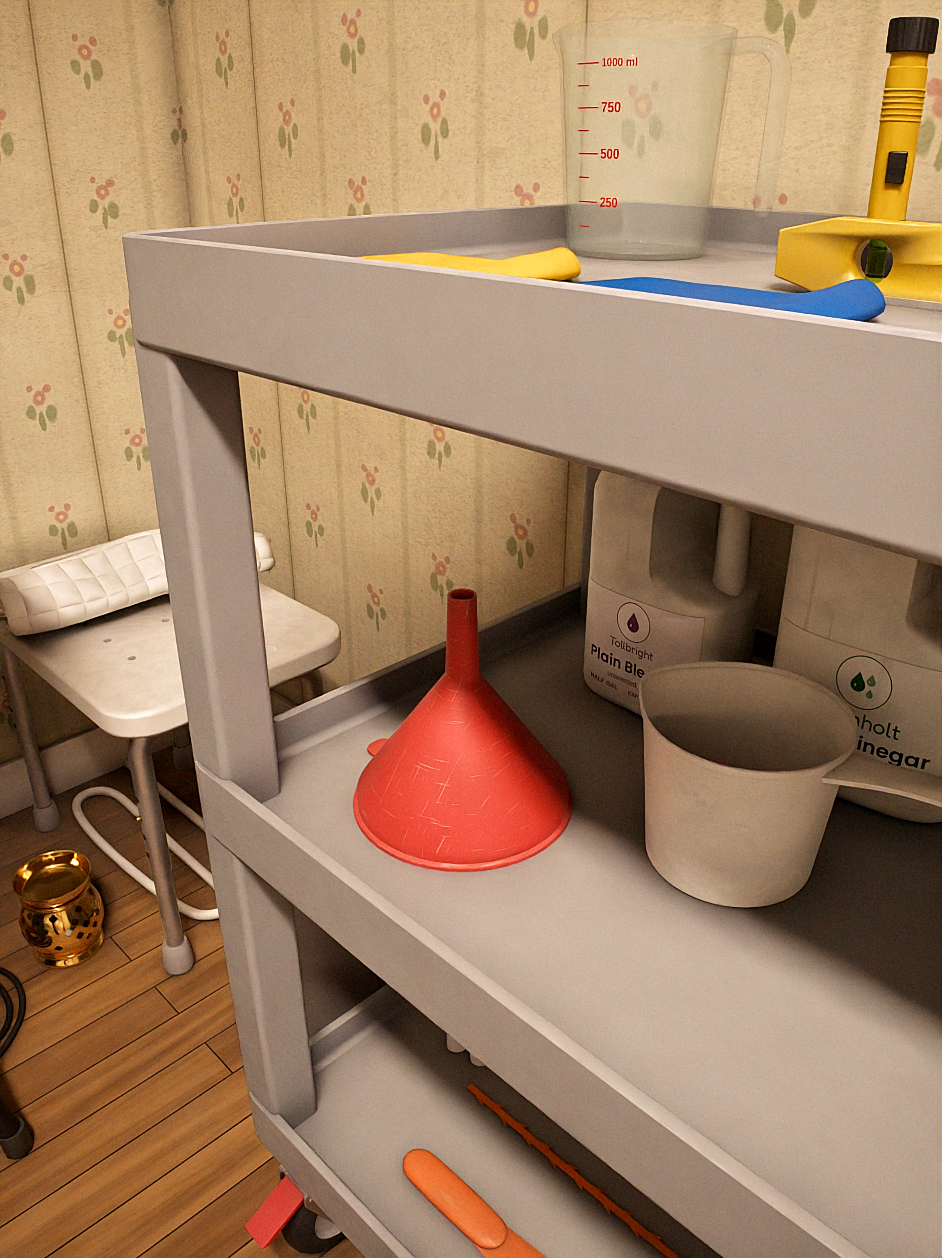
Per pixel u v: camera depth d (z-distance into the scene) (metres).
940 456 0.246
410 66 0.985
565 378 0.326
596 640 0.776
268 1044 0.755
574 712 0.777
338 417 1.258
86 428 1.357
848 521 0.270
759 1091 0.463
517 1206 0.751
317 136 1.119
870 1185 0.418
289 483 1.389
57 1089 1.021
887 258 0.587
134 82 1.249
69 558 1.151
